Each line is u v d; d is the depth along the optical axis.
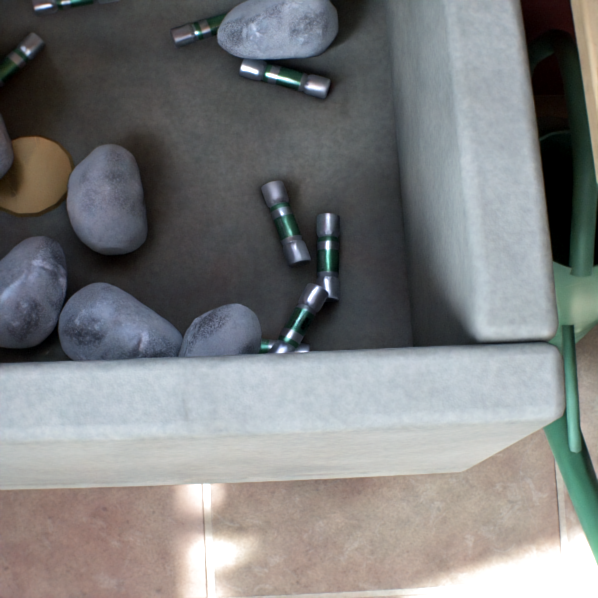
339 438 0.532
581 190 0.884
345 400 0.506
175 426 0.503
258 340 0.681
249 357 0.511
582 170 0.880
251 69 0.760
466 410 0.506
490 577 1.097
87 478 0.681
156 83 0.770
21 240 0.746
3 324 0.696
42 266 0.704
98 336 0.694
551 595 1.094
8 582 1.088
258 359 0.510
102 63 0.773
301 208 0.753
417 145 0.665
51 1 0.768
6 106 0.765
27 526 1.100
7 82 0.769
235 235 0.749
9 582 1.088
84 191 0.709
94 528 1.101
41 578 1.090
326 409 0.505
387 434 0.526
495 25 0.544
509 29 0.544
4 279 0.700
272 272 0.744
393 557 1.100
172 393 0.505
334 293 0.729
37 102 0.766
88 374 0.506
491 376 0.509
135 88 0.769
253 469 0.664
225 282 0.742
